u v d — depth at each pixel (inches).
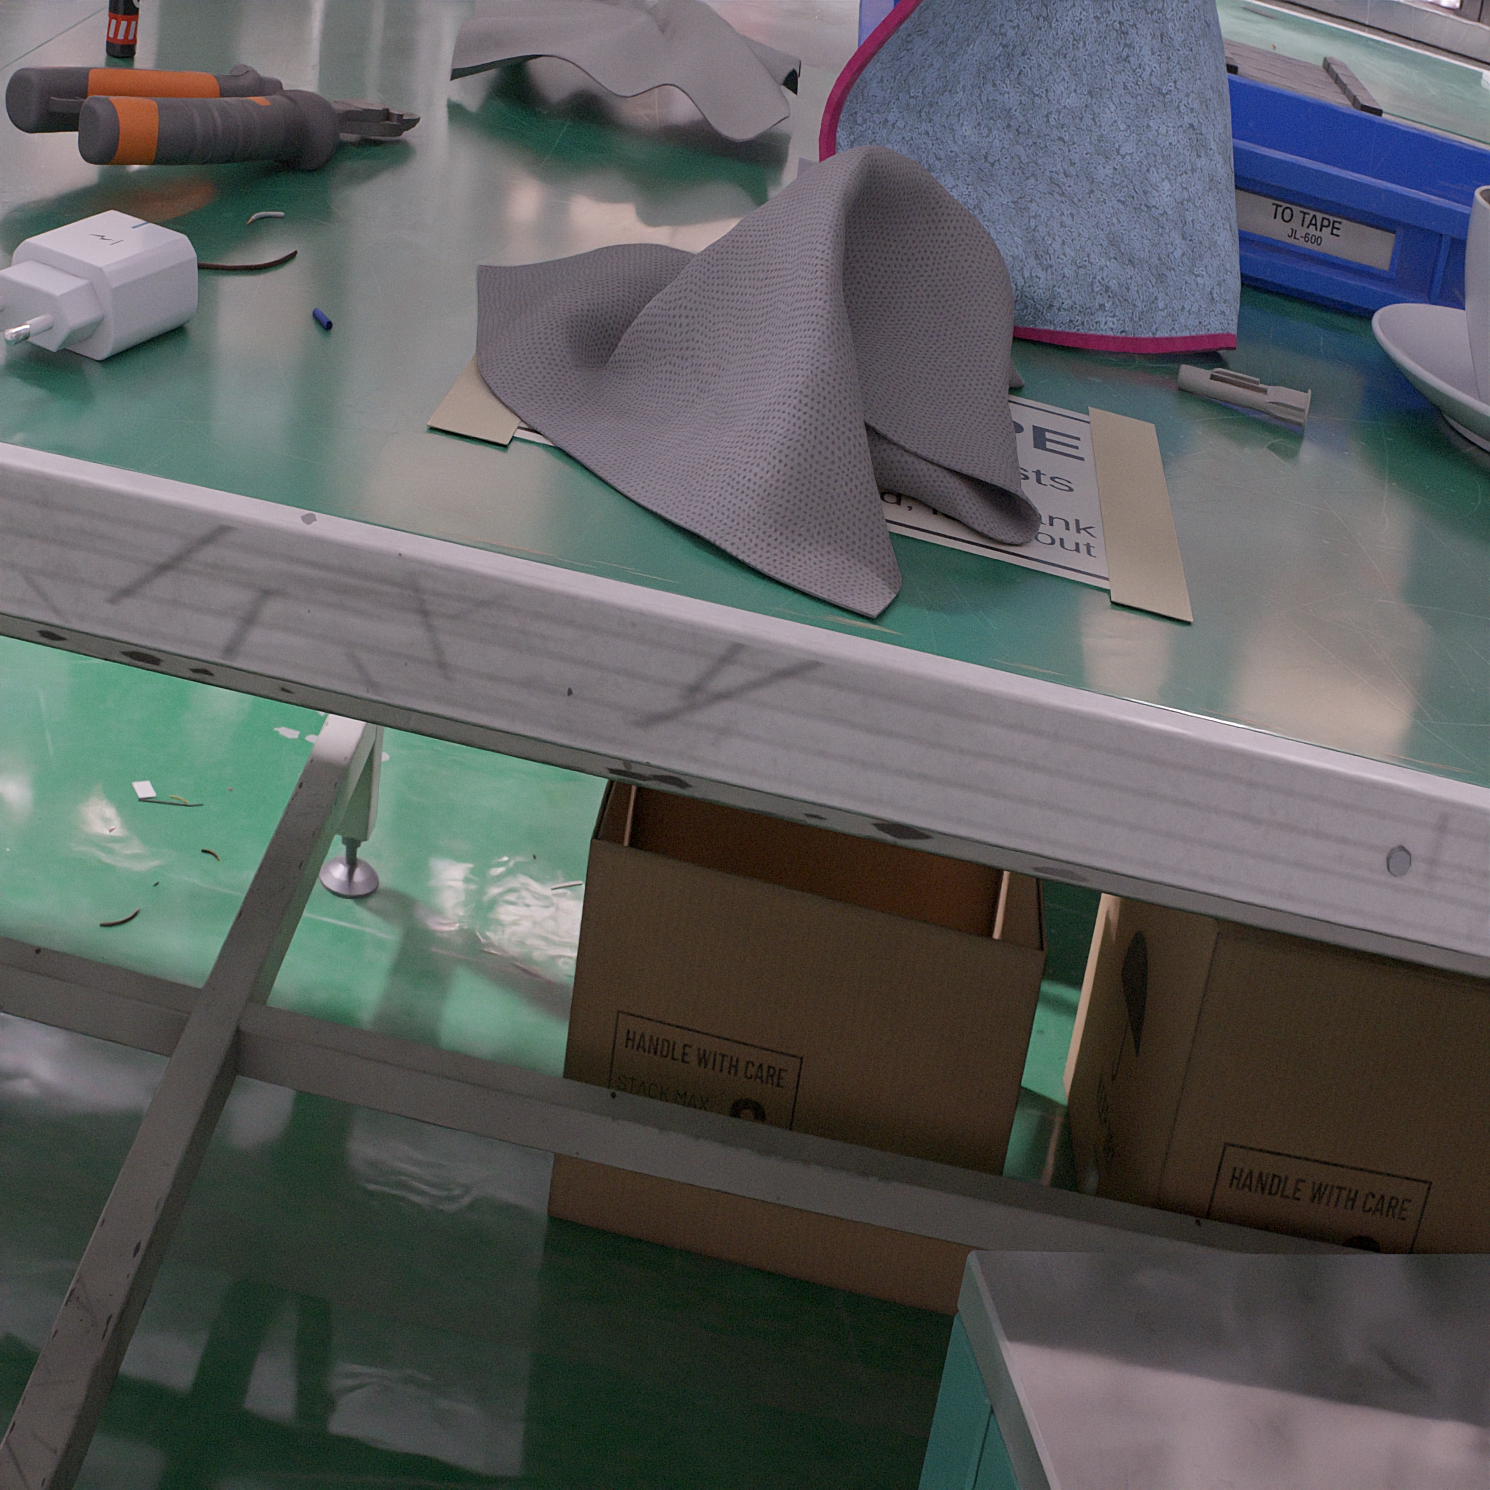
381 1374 61.13
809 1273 68.21
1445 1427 21.57
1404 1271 23.70
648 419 24.80
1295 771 21.22
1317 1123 62.82
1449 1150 62.97
